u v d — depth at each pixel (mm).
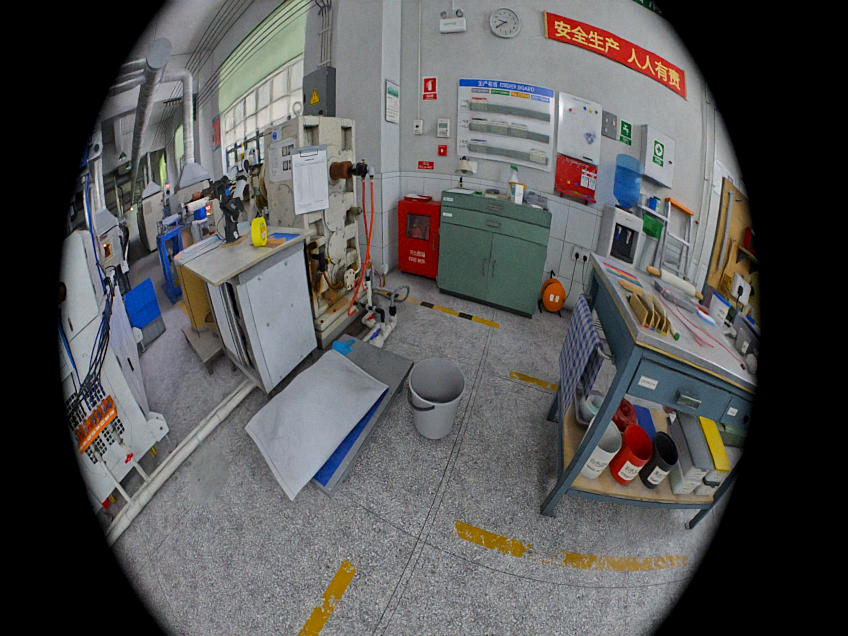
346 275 1682
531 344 1769
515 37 1428
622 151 1382
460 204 1927
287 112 2846
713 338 355
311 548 727
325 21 1973
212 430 1042
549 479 944
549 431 1159
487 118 1892
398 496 943
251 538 691
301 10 1973
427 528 833
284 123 1151
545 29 1244
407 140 2332
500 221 1828
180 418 1047
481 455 1093
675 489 476
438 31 1688
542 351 1701
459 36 1639
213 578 491
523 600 558
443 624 535
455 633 505
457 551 752
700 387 334
